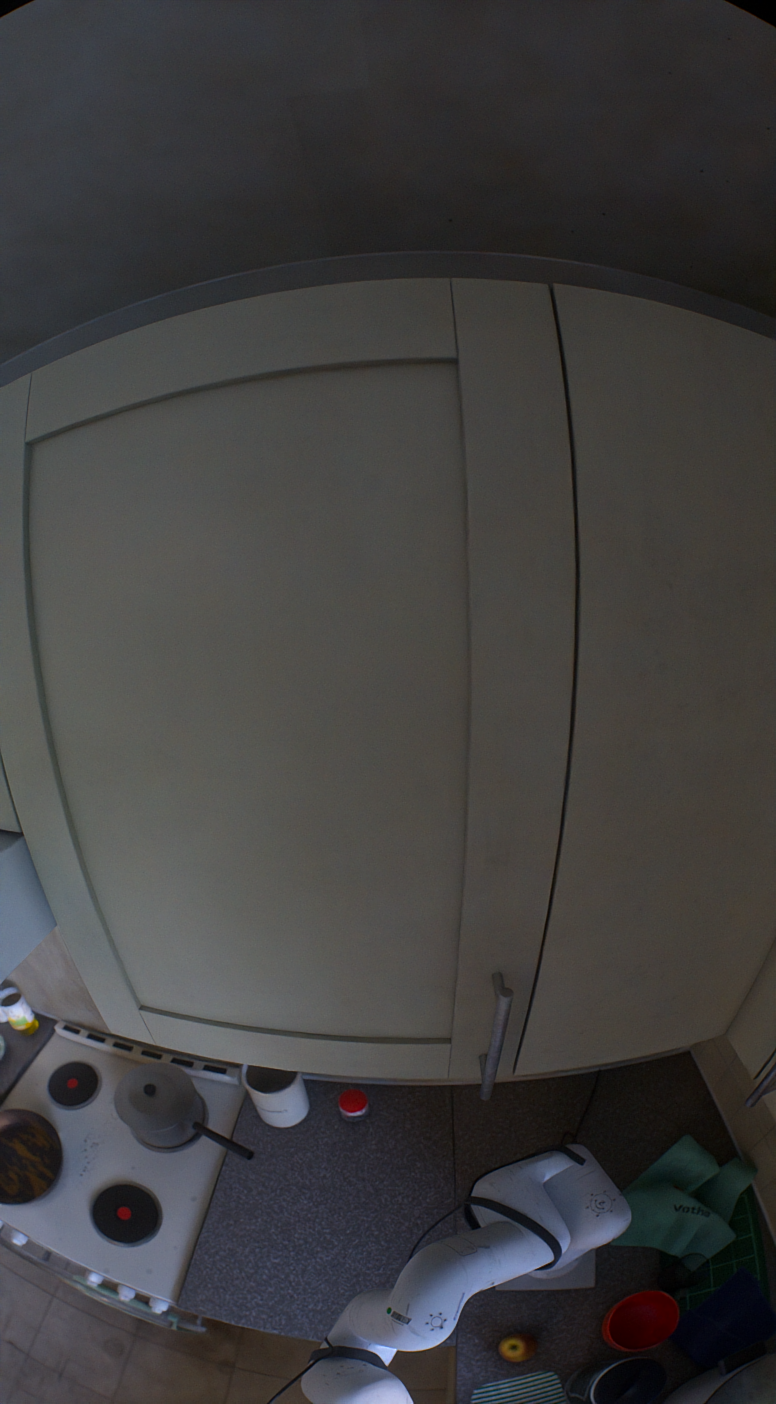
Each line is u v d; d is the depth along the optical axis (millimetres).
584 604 271
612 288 395
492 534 265
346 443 264
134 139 141
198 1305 289
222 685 310
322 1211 525
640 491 249
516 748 298
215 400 259
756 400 217
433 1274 225
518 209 287
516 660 284
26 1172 452
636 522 254
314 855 339
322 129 179
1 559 289
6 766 338
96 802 345
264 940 367
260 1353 400
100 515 284
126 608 301
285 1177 596
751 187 137
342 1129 717
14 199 150
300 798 328
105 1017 419
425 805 322
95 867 364
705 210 202
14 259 236
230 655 305
